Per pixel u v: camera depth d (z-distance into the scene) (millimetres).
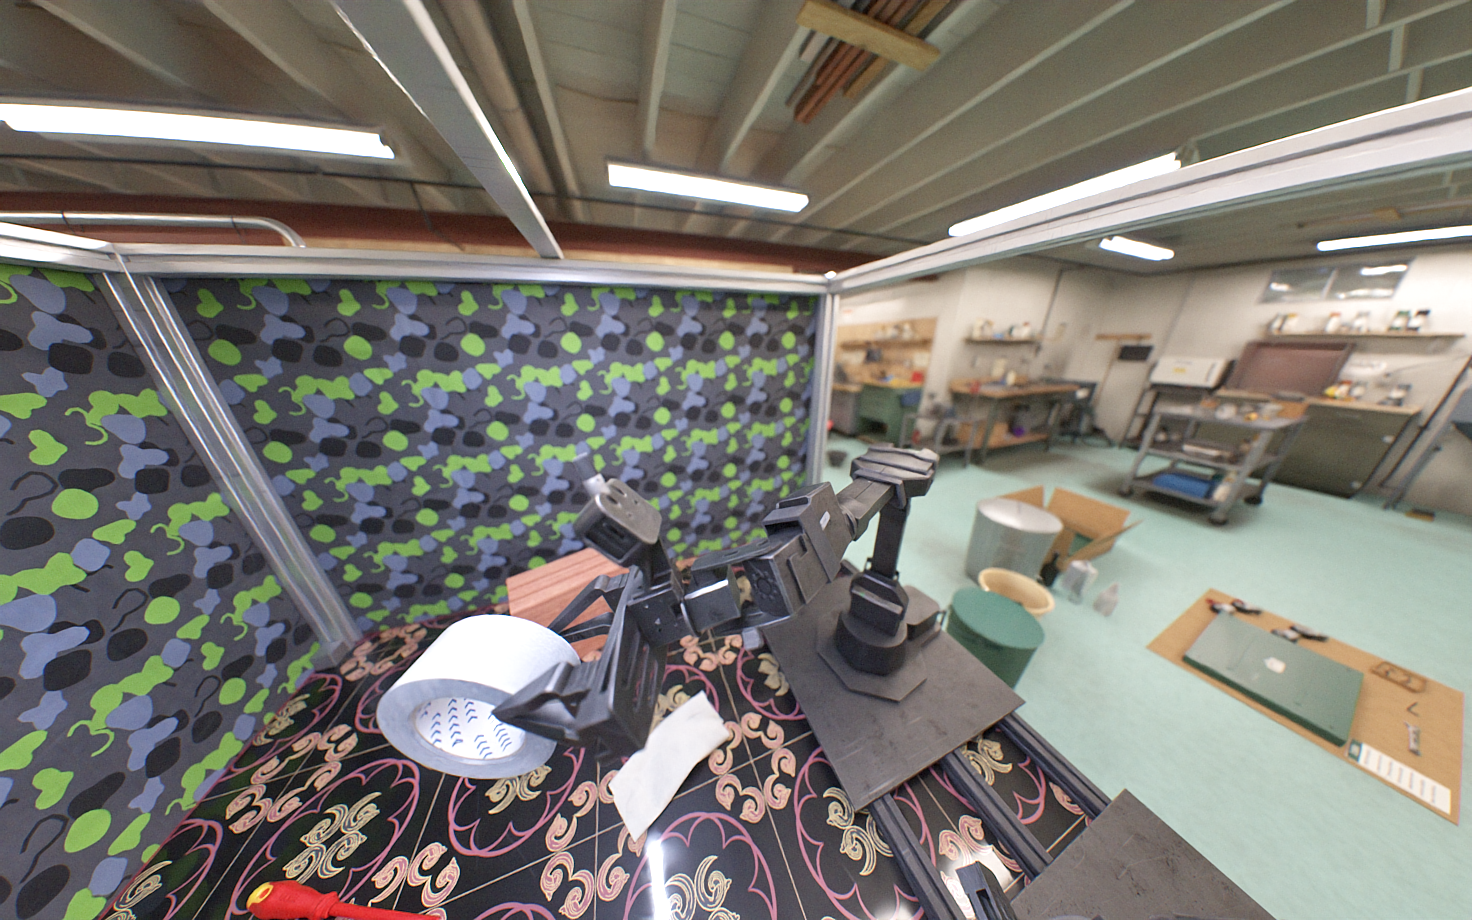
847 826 420
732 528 990
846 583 812
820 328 853
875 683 561
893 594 548
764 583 222
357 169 1726
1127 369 4361
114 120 988
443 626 738
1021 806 432
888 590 552
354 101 1219
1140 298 4151
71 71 936
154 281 435
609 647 200
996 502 1859
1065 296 4080
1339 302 2890
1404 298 2596
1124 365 4383
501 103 1210
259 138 1162
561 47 1186
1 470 314
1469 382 2390
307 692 588
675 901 362
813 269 3121
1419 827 841
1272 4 776
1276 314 3183
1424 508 2582
